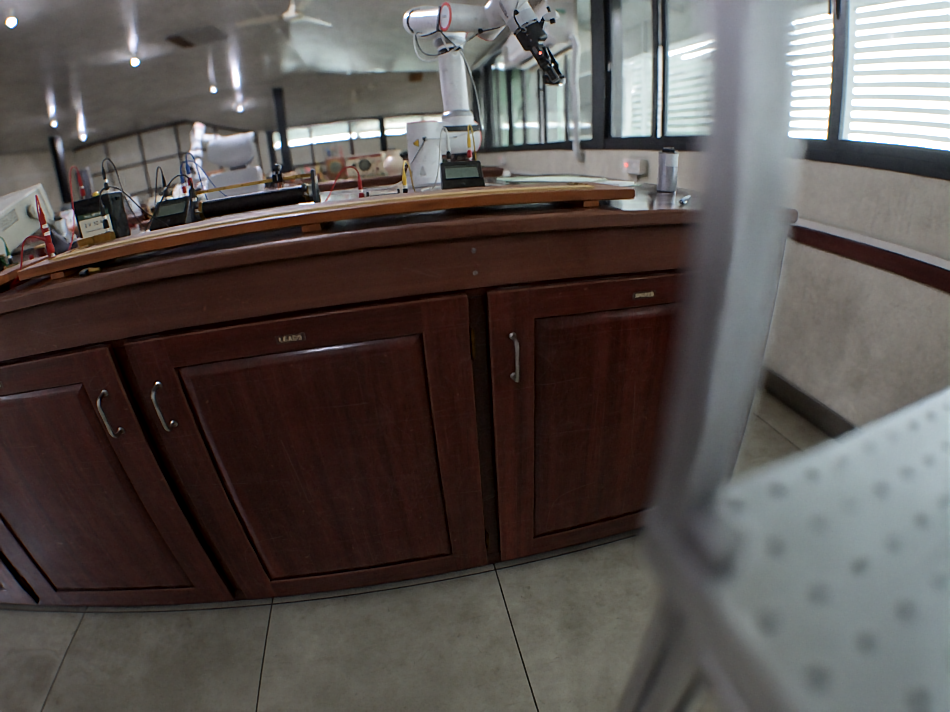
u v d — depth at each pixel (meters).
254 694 0.778
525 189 0.752
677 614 0.185
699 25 3.065
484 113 6.267
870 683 0.096
